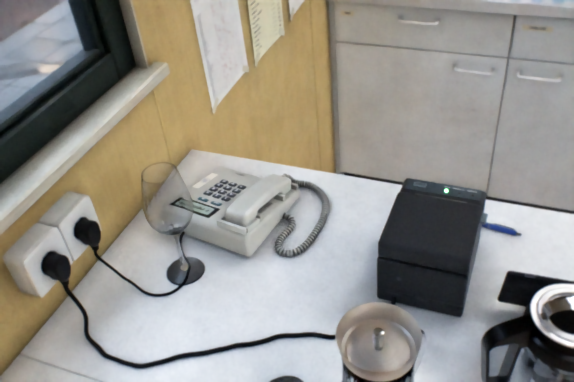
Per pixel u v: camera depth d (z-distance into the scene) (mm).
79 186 1083
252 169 1345
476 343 952
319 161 2388
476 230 955
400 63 2192
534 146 2201
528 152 2225
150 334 1018
